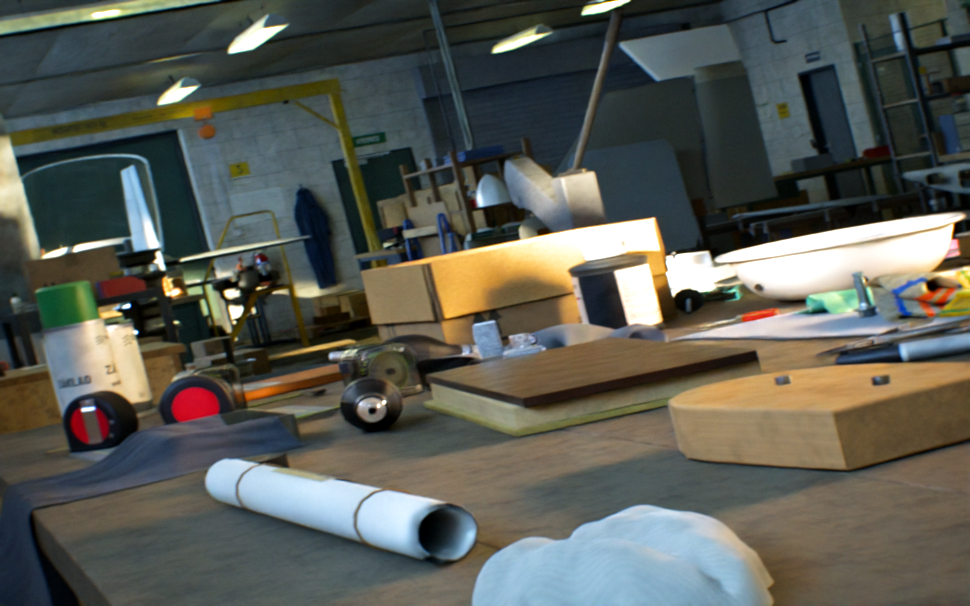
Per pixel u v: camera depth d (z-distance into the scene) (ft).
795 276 7.631
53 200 75.258
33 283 28.093
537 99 78.962
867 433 3.692
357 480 4.908
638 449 4.523
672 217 35.309
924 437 3.739
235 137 75.888
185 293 43.721
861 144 73.073
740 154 36.753
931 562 2.807
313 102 76.684
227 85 75.836
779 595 2.779
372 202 77.223
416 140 77.715
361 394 5.894
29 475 6.646
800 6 74.643
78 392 7.324
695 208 36.454
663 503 3.727
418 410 6.387
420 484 4.620
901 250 7.567
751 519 3.396
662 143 35.292
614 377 5.231
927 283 6.495
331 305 68.755
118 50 56.851
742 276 7.864
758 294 8.733
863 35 40.919
